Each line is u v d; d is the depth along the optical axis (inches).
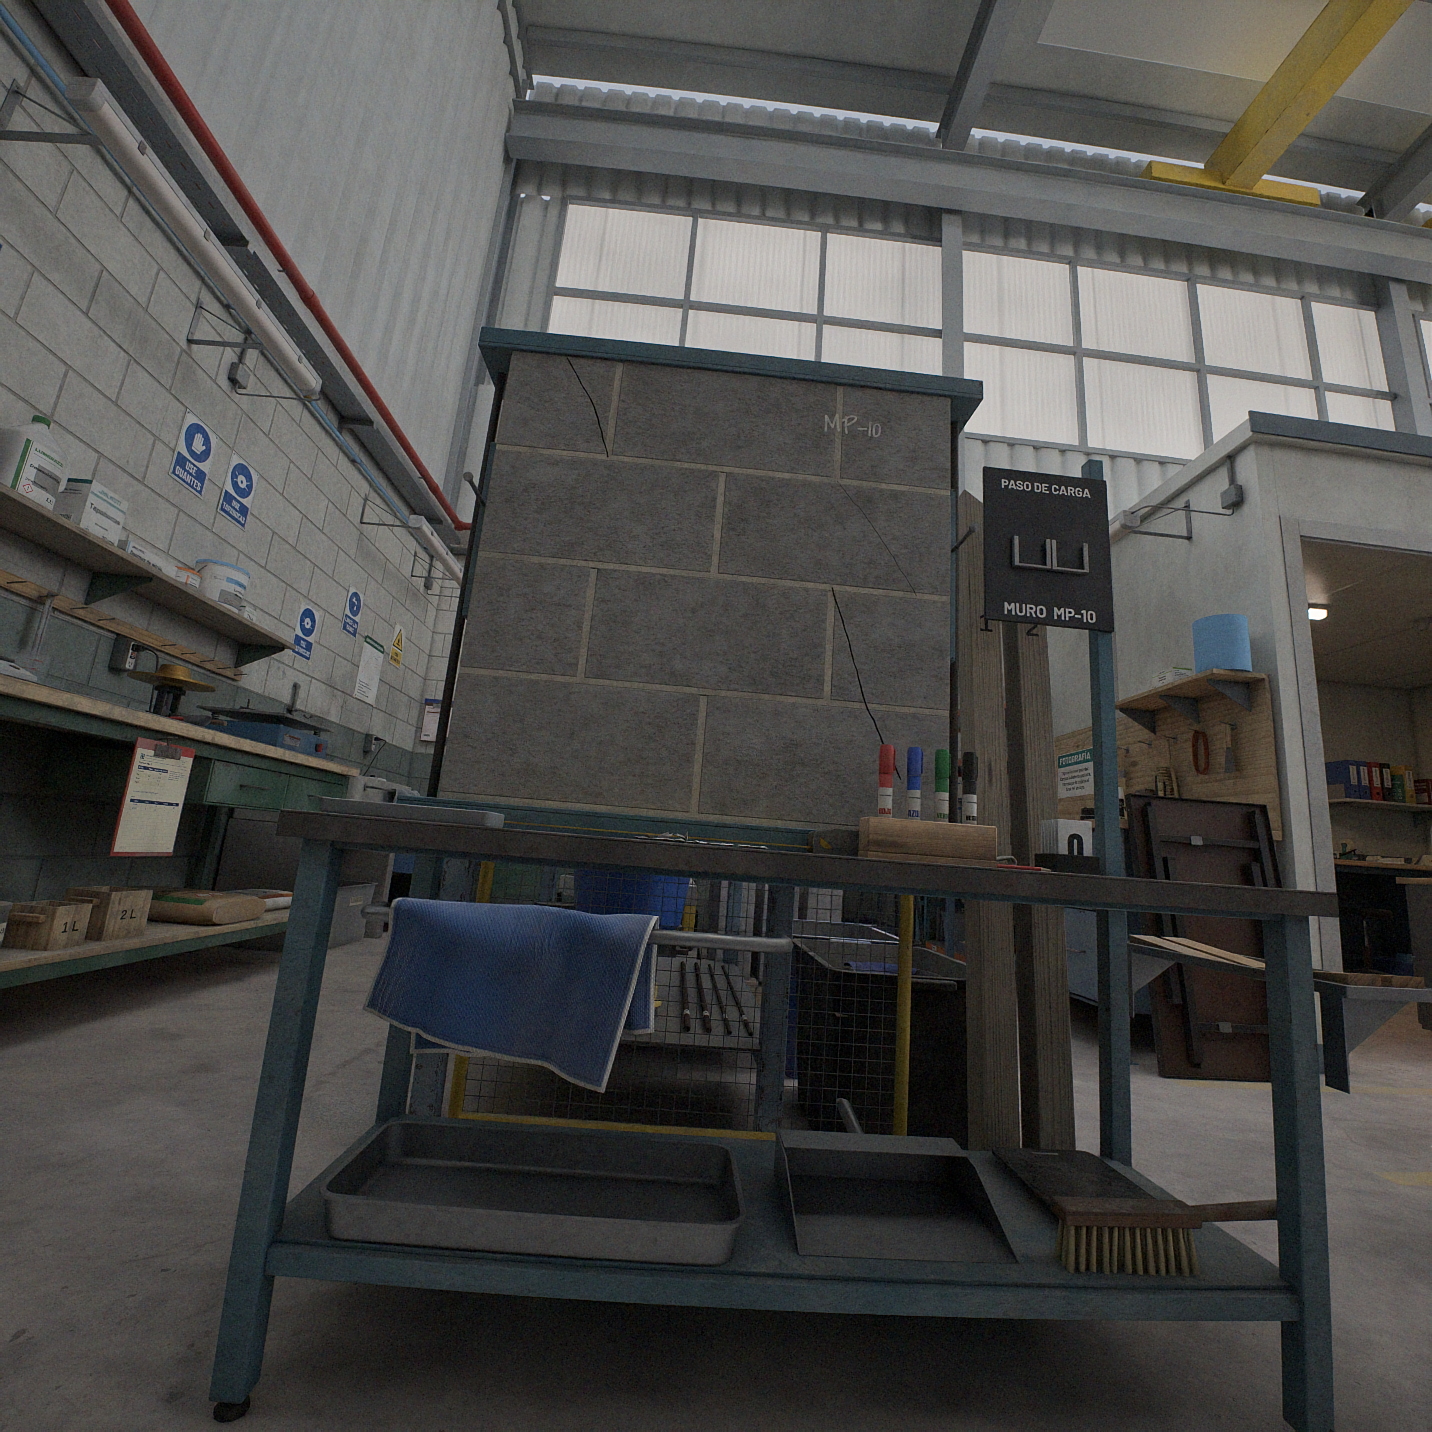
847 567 44.79
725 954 92.51
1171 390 255.71
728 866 29.75
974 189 241.85
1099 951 45.20
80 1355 27.46
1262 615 105.39
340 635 159.19
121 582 90.53
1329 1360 27.68
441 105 190.17
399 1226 27.37
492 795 40.63
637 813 40.91
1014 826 52.05
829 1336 33.52
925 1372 31.38
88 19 73.61
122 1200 39.28
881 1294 27.58
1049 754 51.76
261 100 116.67
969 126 248.42
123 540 87.47
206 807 117.98
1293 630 102.98
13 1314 29.18
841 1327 34.26
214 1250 35.71
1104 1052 43.58
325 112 134.91
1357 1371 32.38
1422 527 108.36
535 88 266.34
